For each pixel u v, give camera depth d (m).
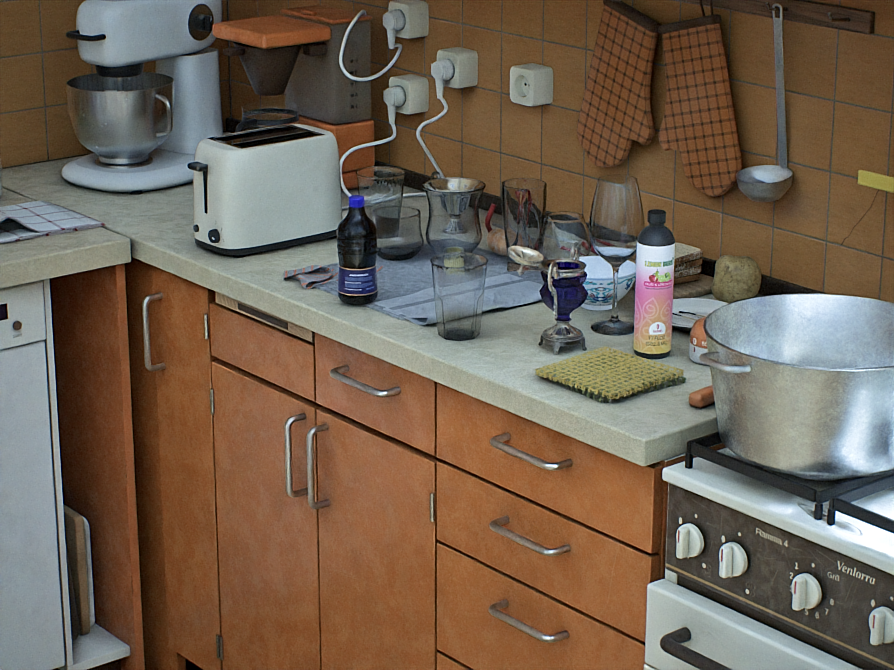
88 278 3.673
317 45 3.753
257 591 3.526
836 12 3.033
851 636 2.467
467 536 3.029
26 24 4.018
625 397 2.810
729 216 3.301
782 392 2.484
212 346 3.484
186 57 3.973
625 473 2.730
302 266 3.410
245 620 3.577
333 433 3.250
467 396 2.963
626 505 2.741
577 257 3.029
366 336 3.092
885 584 2.409
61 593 3.709
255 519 3.485
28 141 4.082
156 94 3.851
